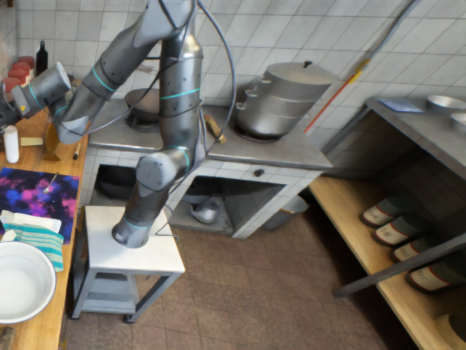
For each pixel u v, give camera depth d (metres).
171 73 0.678
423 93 1.514
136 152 1.547
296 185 1.494
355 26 1.362
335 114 1.690
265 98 1.351
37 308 0.699
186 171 0.784
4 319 0.685
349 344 1.443
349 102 1.624
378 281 1.430
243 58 1.566
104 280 1.377
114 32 1.602
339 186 1.943
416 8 1.271
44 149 1.297
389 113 1.461
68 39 1.682
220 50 1.560
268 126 1.405
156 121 1.592
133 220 0.959
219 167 1.508
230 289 1.670
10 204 1.051
